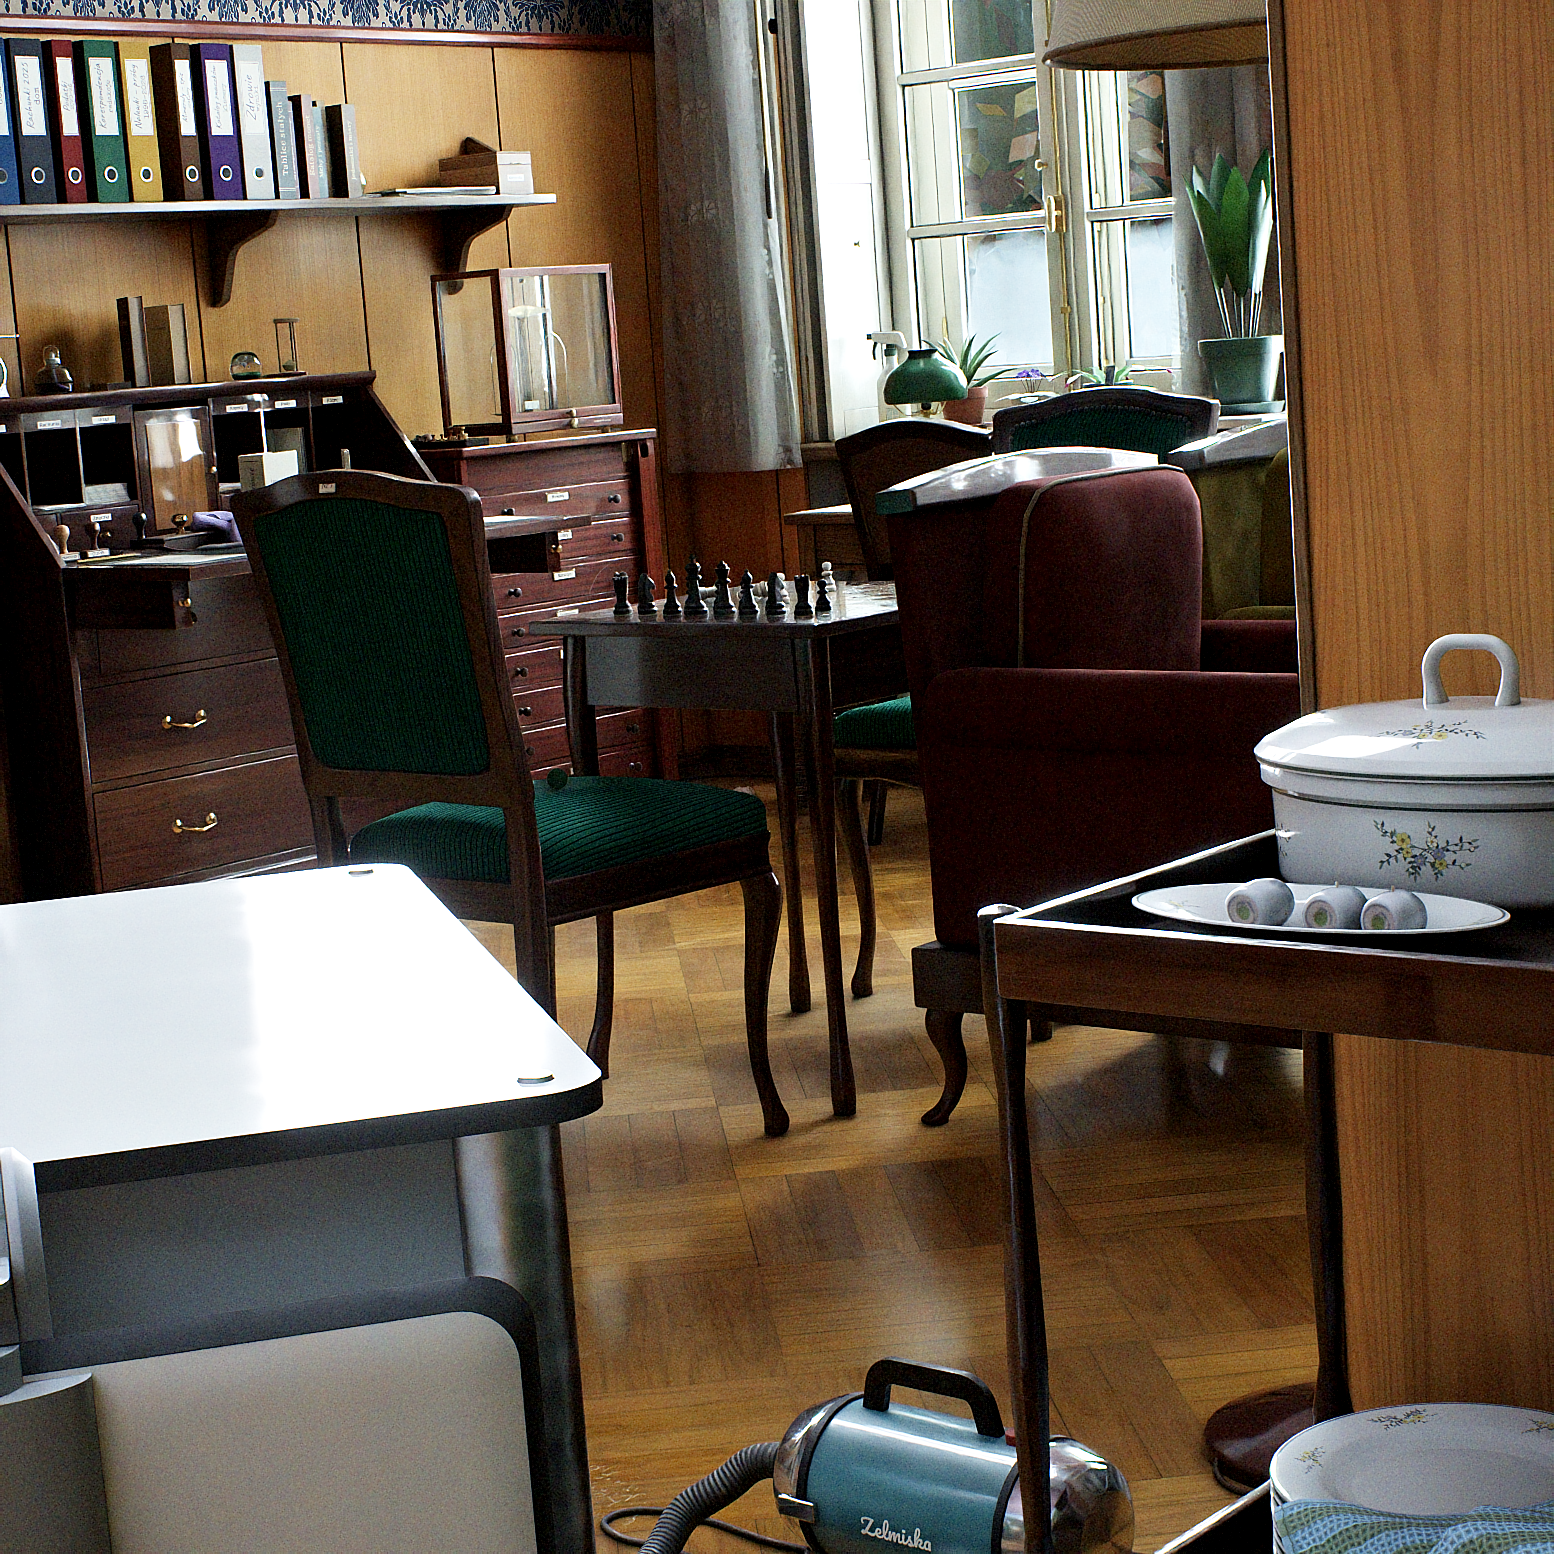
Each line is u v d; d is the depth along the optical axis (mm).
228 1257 888
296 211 6462
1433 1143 2268
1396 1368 2320
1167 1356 3185
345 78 6809
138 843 5823
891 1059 4567
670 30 7372
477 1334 805
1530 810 1899
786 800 4846
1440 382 2164
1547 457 2120
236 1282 889
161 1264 883
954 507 4148
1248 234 6126
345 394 6550
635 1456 3010
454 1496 809
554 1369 912
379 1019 1009
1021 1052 1932
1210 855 2066
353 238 6847
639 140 7548
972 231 7449
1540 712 1951
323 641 3925
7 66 5828
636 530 6953
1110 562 4112
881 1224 3730
